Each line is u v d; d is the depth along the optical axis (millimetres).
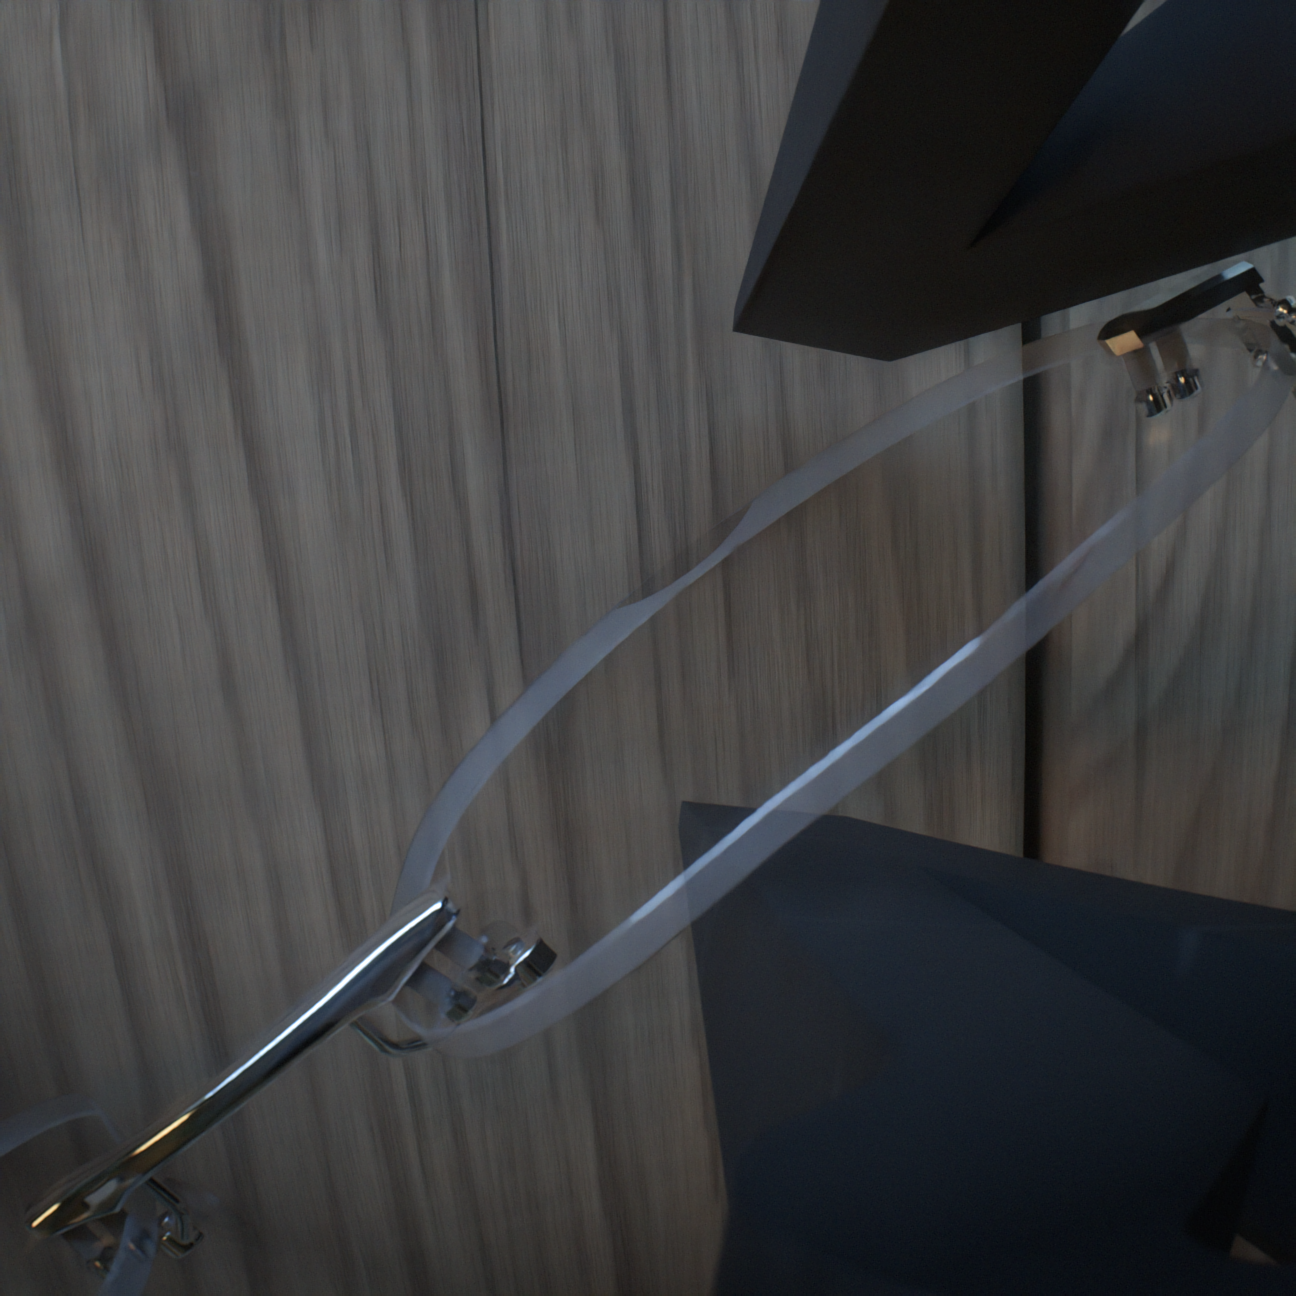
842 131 81
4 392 98
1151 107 85
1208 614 126
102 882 102
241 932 105
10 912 100
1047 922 75
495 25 105
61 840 101
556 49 107
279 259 103
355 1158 108
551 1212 114
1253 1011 65
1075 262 92
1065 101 76
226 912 104
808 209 89
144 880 102
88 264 99
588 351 109
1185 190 83
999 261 93
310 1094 107
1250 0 81
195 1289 105
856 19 77
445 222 106
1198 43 83
